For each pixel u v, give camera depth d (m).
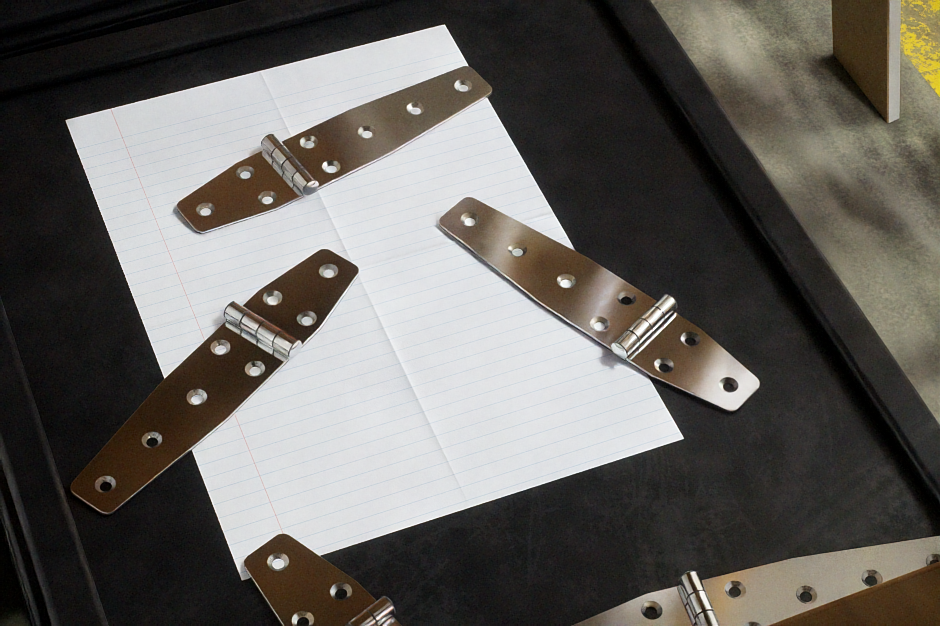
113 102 1.028
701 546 0.862
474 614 0.837
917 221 1.812
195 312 0.938
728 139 1.008
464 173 1.001
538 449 0.892
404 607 0.838
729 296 0.954
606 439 0.897
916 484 0.886
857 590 0.847
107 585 0.841
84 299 0.942
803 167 1.852
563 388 0.915
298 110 1.027
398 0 1.085
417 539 0.860
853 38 1.879
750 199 0.982
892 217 1.814
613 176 1.003
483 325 0.938
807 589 0.848
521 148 1.014
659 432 0.900
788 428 0.904
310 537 0.859
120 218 0.976
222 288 0.948
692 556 0.858
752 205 0.979
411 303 0.946
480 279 0.956
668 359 0.925
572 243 0.973
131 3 1.077
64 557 0.838
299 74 1.045
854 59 1.902
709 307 0.949
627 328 0.936
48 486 0.861
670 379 0.917
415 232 0.975
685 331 0.936
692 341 0.935
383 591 0.843
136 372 0.915
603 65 1.056
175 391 0.905
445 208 0.986
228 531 0.860
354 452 0.889
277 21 1.060
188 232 0.971
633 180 1.002
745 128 1.883
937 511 0.877
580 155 1.012
